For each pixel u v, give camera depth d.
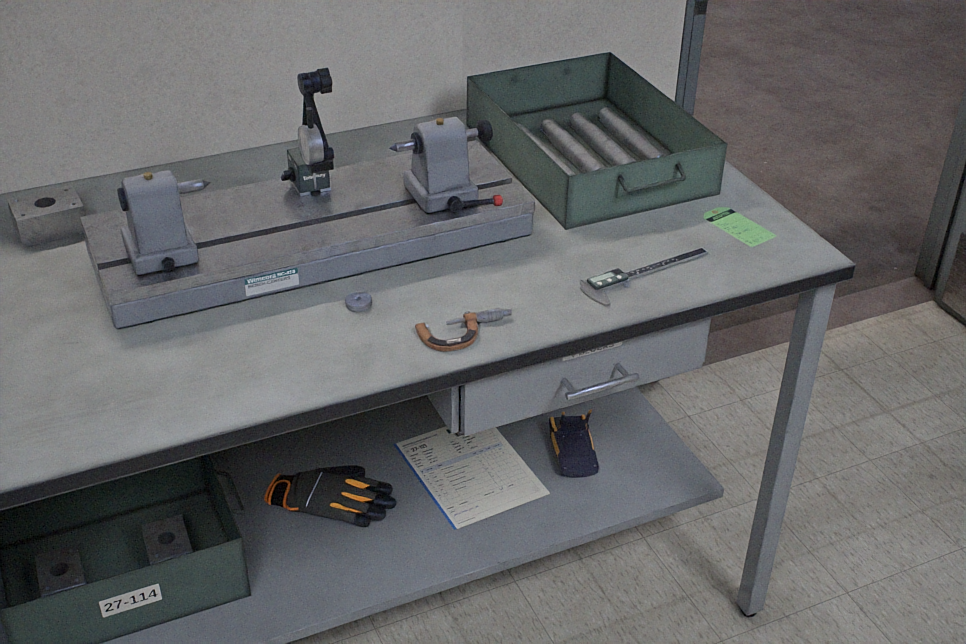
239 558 2.143
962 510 2.710
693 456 2.543
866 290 3.409
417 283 1.856
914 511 2.703
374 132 2.252
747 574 2.388
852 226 3.687
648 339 1.853
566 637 2.393
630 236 1.982
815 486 2.760
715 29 4.897
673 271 1.902
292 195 1.921
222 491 2.210
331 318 1.777
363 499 2.377
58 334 1.728
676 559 2.568
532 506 2.411
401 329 1.760
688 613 2.451
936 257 3.361
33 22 1.930
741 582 2.418
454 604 2.453
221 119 2.160
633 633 2.406
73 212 1.915
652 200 2.039
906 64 4.669
